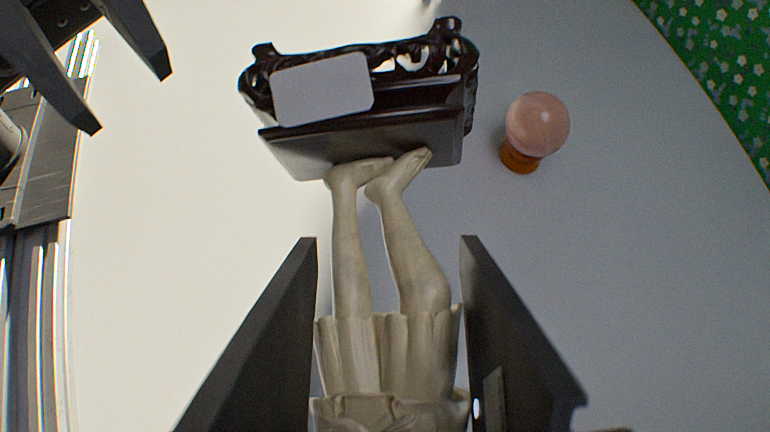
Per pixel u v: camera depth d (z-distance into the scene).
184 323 0.343
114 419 0.299
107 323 0.335
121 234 0.373
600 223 0.423
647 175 0.458
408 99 0.110
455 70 0.105
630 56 0.558
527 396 0.058
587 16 0.592
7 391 0.283
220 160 0.419
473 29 0.543
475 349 0.096
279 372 0.074
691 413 0.337
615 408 0.338
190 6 0.529
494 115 0.475
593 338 0.366
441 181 0.428
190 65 0.476
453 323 0.103
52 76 0.091
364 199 0.412
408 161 0.119
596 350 0.361
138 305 0.345
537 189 0.434
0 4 0.080
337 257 0.116
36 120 0.373
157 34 0.103
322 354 0.107
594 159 0.460
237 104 0.453
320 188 0.413
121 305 0.343
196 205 0.394
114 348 0.326
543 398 0.051
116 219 0.380
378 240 0.394
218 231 0.384
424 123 0.108
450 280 0.382
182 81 0.464
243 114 0.447
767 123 0.457
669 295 0.391
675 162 0.473
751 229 0.440
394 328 0.100
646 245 0.416
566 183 0.441
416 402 0.091
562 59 0.534
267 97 0.110
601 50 0.555
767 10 0.417
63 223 0.348
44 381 0.282
